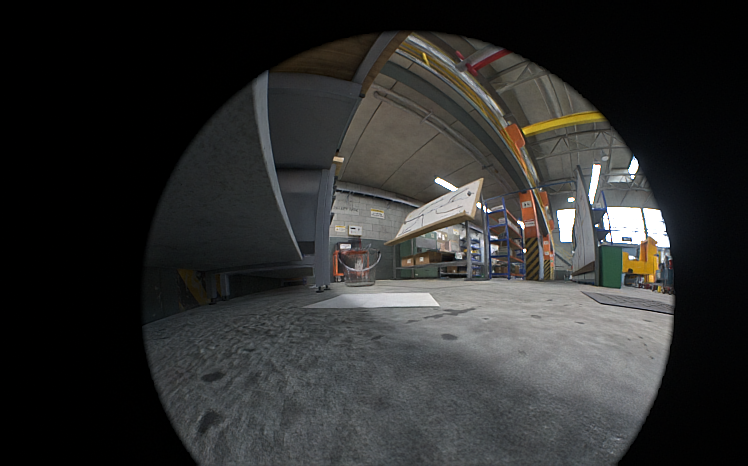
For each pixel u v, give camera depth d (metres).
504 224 2.689
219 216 0.090
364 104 1.079
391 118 1.429
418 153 2.373
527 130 3.030
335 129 0.333
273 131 0.223
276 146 0.303
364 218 3.709
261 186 0.085
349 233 3.441
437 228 2.013
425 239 4.032
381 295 0.444
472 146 1.887
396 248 4.391
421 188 3.881
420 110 1.208
